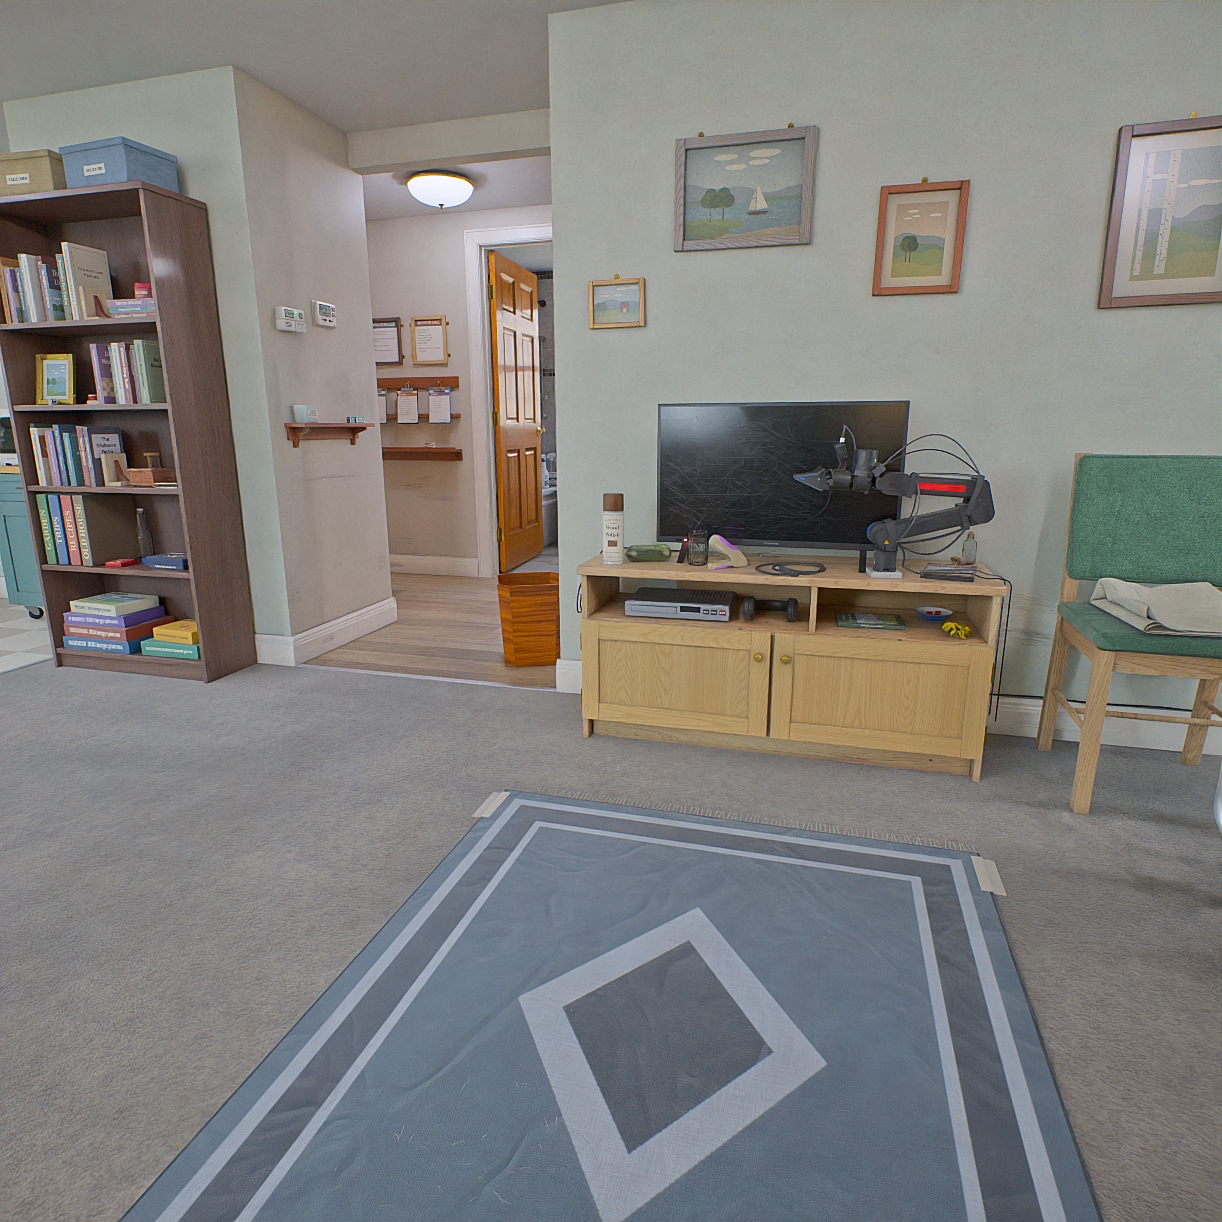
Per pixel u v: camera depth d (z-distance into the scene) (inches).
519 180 157.53
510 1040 48.98
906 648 82.63
